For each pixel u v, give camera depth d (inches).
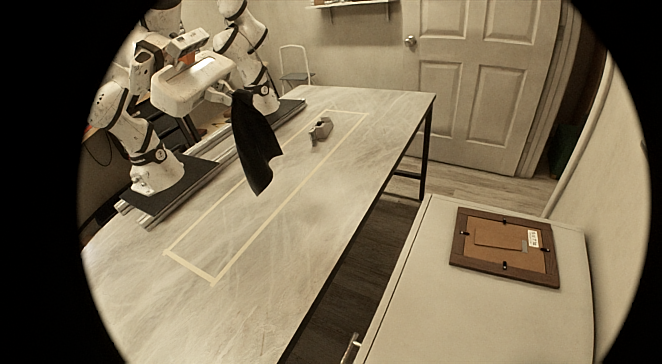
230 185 33.89
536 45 49.64
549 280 18.97
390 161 34.39
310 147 39.22
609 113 21.96
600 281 18.30
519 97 58.75
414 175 65.45
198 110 102.49
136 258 25.59
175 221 29.56
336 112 48.08
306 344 45.22
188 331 19.28
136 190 31.99
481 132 69.42
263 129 21.18
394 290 20.72
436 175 77.81
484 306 18.65
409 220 65.31
